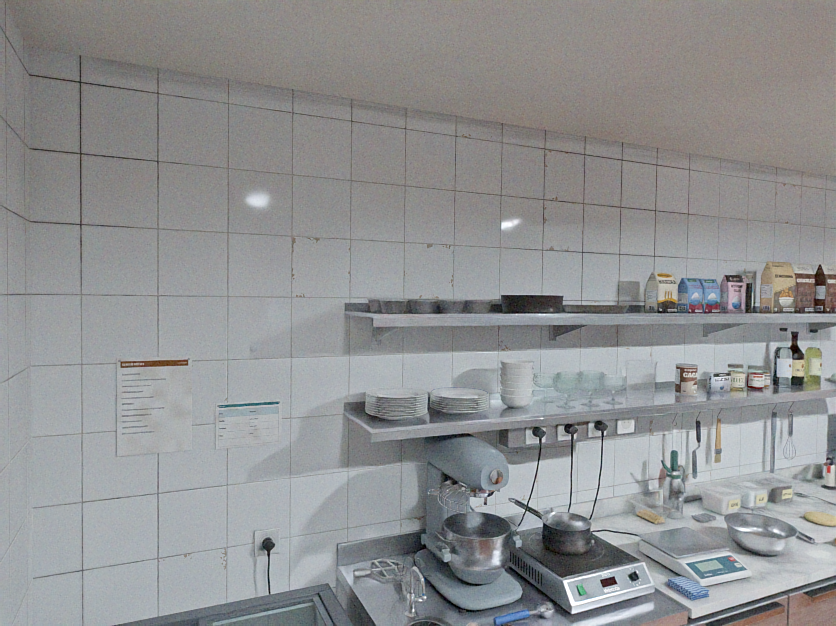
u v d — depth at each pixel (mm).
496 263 2252
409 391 1989
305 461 1967
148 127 1733
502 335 2275
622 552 1925
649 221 2572
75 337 1674
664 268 2619
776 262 2688
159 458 1778
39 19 1440
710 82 1794
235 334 1858
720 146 2540
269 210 1888
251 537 1901
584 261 2430
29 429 1609
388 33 1489
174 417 1786
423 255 2122
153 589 1784
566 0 1311
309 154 1936
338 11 1377
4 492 1347
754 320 2432
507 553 1795
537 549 1939
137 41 1558
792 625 1995
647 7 1337
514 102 2004
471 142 2188
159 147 1747
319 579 2002
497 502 2293
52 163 1636
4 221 1347
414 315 1785
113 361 1717
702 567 1934
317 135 1945
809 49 1548
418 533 2129
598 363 2480
